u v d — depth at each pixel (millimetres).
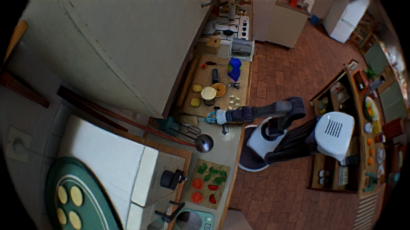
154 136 828
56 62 161
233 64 831
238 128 814
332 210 1071
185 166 454
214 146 782
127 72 166
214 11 1135
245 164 1323
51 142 232
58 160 202
